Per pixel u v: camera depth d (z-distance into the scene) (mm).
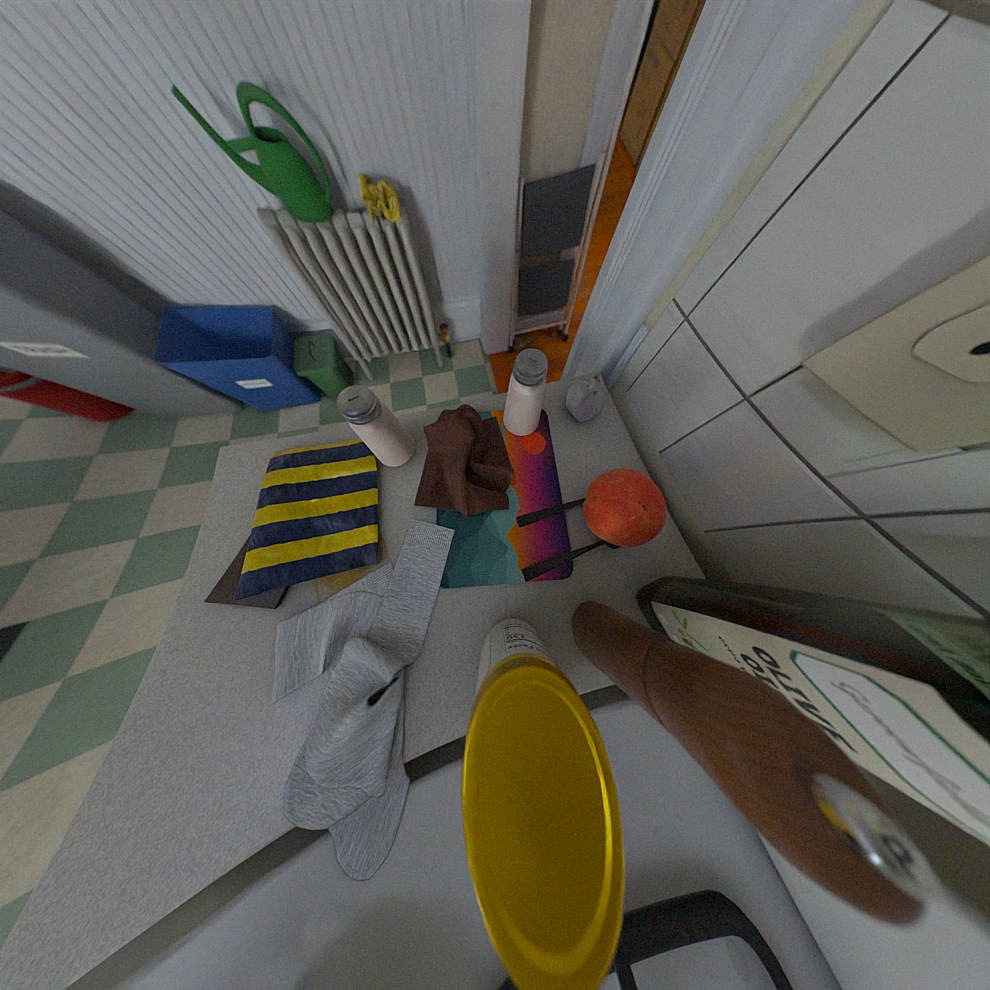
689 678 121
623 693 271
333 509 299
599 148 1108
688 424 280
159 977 227
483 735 127
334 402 1477
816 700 145
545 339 1648
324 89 892
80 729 1011
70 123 943
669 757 247
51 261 1051
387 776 226
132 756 242
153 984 226
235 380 1240
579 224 1193
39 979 217
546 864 116
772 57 199
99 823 233
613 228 2021
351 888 228
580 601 268
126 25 842
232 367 1178
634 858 230
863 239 177
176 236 1100
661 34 2037
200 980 224
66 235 1110
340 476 313
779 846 103
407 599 267
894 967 183
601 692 279
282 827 222
